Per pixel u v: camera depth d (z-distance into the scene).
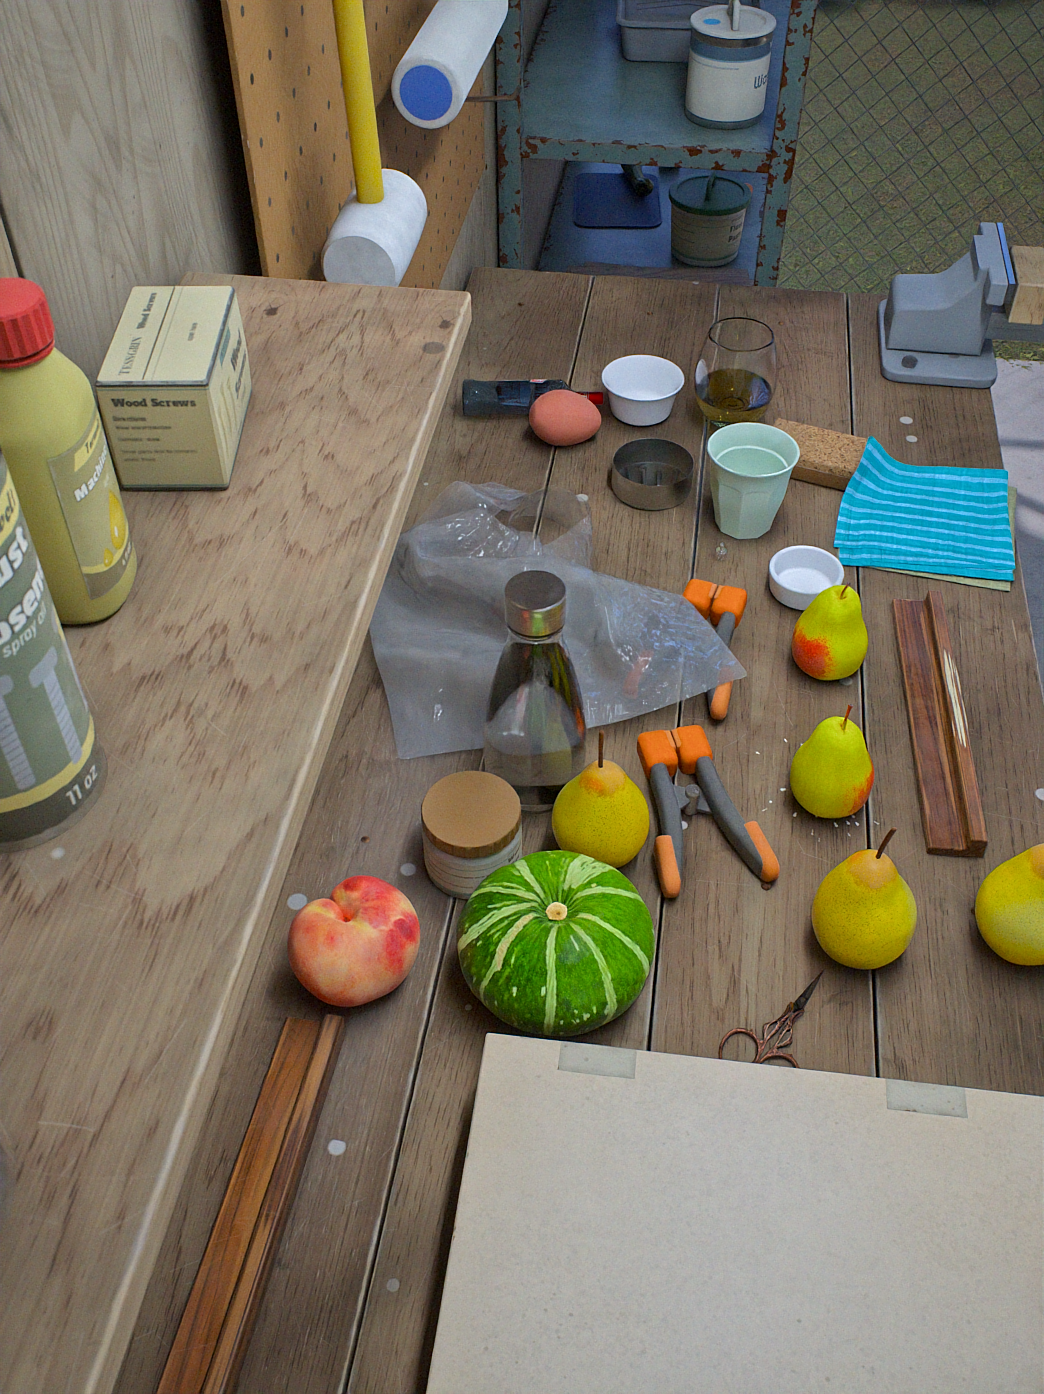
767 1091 0.862
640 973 0.925
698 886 1.053
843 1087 0.864
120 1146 0.409
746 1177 0.822
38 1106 0.418
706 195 2.321
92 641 0.565
